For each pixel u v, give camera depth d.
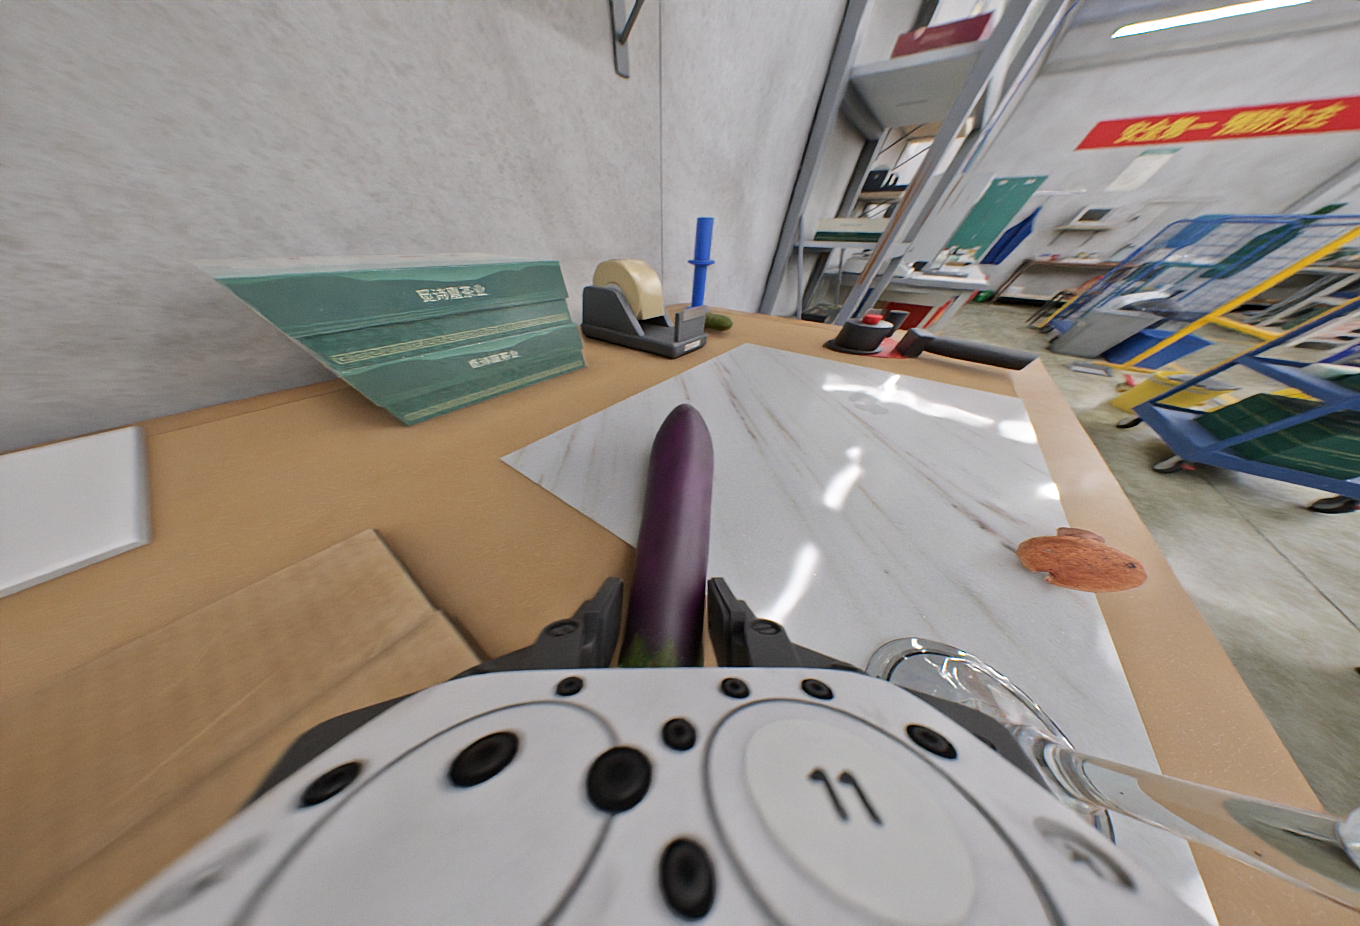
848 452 0.238
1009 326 3.438
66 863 0.074
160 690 0.101
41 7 0.162
